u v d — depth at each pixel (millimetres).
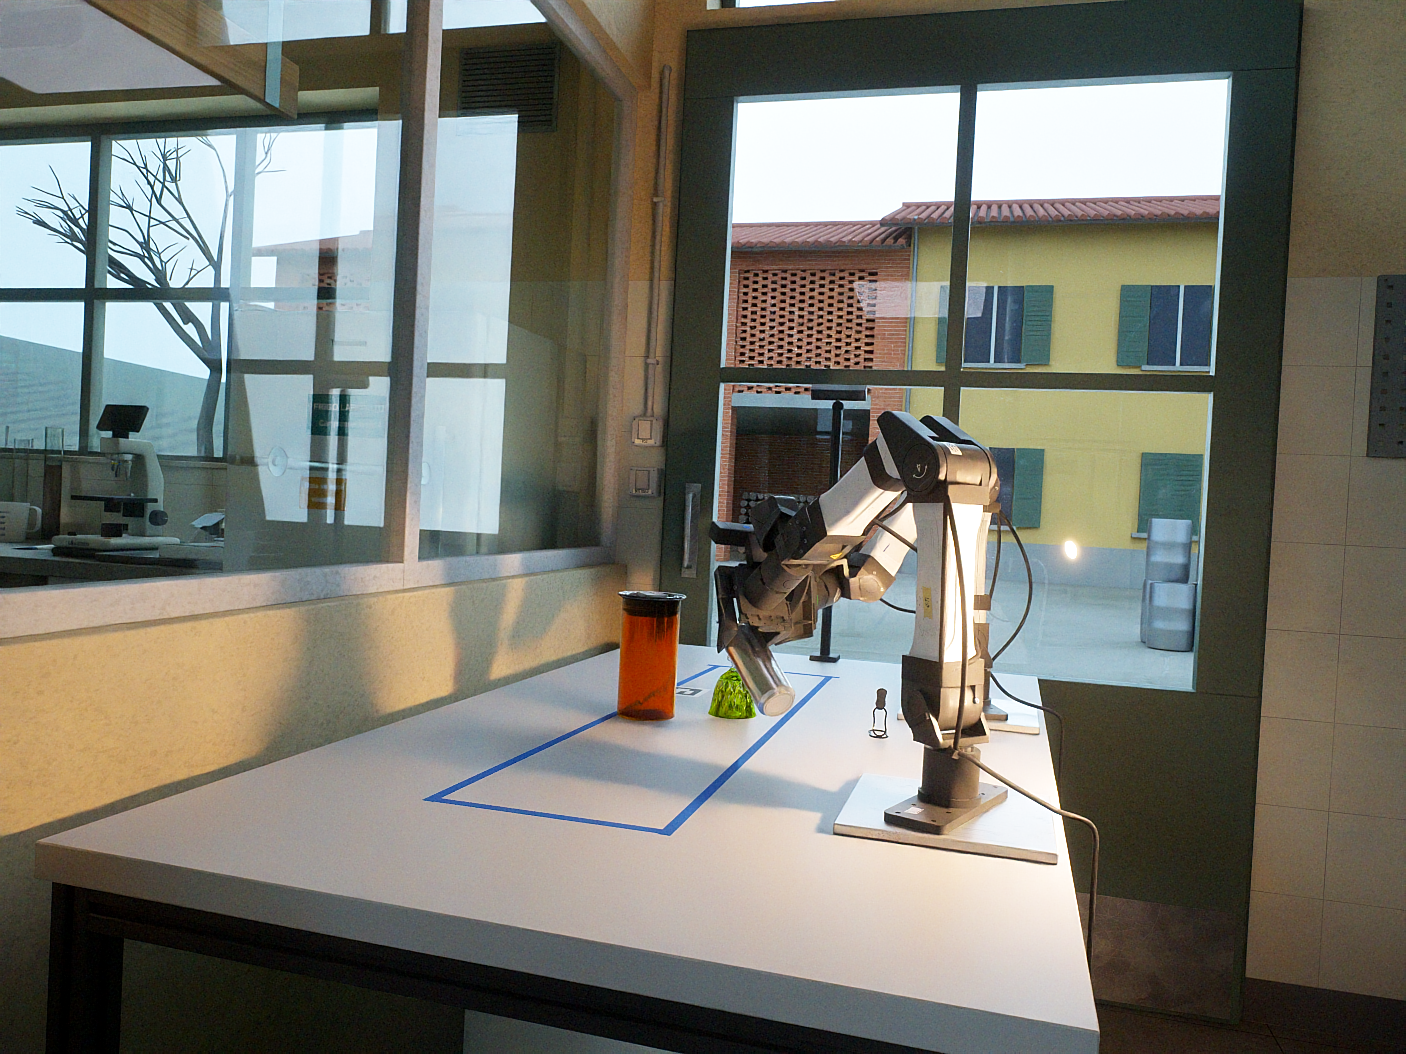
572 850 983
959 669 1129
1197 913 2330
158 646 1166
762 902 878
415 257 1716
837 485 1296
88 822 1085
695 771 1296
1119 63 2366
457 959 817
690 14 2677
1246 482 2303
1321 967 2317
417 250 1715
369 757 1284
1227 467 2312
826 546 1340
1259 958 2349
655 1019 791
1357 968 2299
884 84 2500
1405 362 2255
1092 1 2431
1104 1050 2190
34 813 1022
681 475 2632
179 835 969
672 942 789
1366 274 2290
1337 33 2302
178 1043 1229
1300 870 2327
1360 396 2294
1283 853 2336
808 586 1588
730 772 1299
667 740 1457
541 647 2207
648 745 1421
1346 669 2303
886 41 2498
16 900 1007
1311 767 2321
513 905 844
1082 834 2393
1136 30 2357
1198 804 2330
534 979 809
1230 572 2312
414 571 1756
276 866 904
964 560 1143
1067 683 2400
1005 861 1015
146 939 913
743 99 2610
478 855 957
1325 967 2315
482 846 981
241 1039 1339
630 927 813
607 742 1427
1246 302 2301
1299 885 2328
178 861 904
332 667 1487
